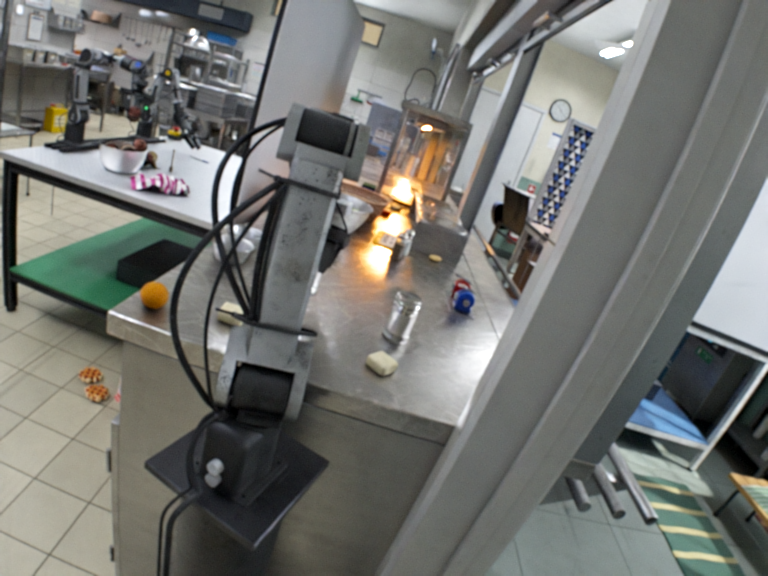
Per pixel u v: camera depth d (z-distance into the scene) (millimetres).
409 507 693
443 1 5188
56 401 1430
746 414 2912
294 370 450
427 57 6968
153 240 2410
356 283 1018
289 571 781
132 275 1878
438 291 1157
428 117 2115
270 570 785
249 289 812
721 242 504
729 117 396
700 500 2138
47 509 1068
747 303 1975
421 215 1503
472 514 611
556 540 1616
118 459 711
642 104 401
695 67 382
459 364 813
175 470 463
